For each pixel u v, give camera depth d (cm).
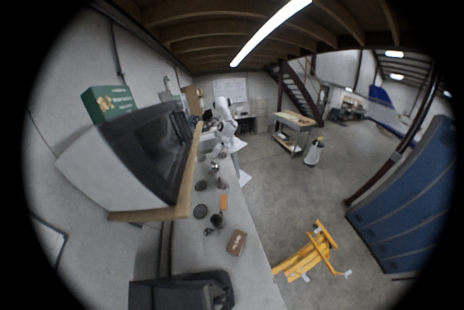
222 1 27.3
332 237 81.2
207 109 285.3
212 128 246.1
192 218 57.0
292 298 38.3
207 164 103.5
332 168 182.8
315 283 44.4
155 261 26.0
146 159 15.4
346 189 132.4
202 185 80.8
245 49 108.2
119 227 19.0
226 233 49.0
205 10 30.7
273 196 155.8
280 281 57.8
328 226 95.2
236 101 318.9
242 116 317.0
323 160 209.1
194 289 11.4
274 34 73.6
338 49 61.0
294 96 352.5
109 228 14.8
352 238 67.3
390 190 37.1
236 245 38.0
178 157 33.2
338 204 116.0
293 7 22.9
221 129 70.4
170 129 39.8
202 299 9.4
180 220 55.2
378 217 45.0
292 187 164.3
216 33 65.1
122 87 18.2
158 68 64.1
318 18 34.0
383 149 197.2
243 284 25.9
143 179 14.3
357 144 248.6
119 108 18.3
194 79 239.7
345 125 415.7
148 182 15.1
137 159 12.9
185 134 42.7
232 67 231.0
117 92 16.5
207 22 53.7
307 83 325.8
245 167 221.4
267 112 311.2
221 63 191.2
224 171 93.0
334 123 439.7
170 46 77.1
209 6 28.8
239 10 35.1
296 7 22.2
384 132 337.6
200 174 91.9
